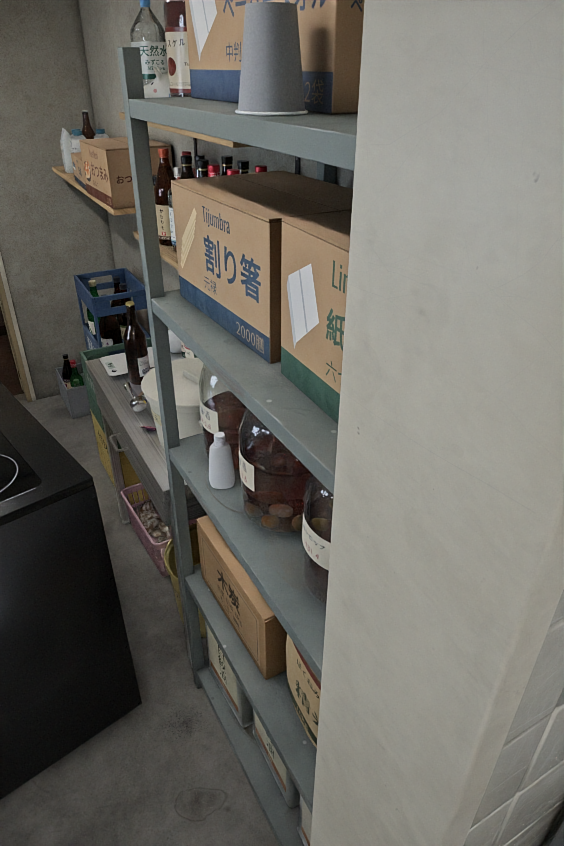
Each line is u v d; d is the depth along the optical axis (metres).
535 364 0.193
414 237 0.228
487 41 0.177
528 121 0.172
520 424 0.205
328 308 0.744
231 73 0.898
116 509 2.696
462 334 0.219
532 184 0.176
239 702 1.650
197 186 1.051
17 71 2.746
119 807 1.606
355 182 0.252
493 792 0.364
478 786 0.312
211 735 1.789
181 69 1.447
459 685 0.279
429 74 0.200
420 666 0.307
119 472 2.462
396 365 0.260
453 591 0.265
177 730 1.801
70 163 2.761
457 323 0.220
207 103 0.900
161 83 1.650
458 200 0.204
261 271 0.892
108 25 2.422
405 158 0.221
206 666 1.884
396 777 0.367
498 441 0.217
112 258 3.388
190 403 1.524
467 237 0.205
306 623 0.976
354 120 0.637
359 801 0.435
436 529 0.264
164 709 1.860
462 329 0.218
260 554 1.112
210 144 1.831
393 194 0.233
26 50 2.724
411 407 0.258
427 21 0.195
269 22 0.643
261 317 0.934
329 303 0.738
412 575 0.292
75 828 1.558
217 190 1.018
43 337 3.403
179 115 0.835
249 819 1.585
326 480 0.719
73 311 3.420
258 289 0.917
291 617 0.986
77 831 1.551
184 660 2.016
